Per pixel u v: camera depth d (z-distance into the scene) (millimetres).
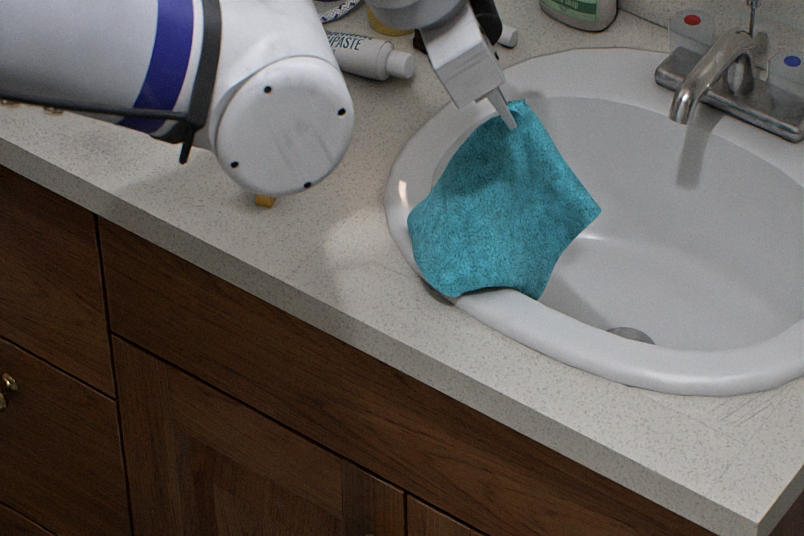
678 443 1922
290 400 2177
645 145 2225
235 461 2284
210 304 2173
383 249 2085
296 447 2211
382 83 2247
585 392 1963
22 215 2276
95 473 2442
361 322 2022
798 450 1917
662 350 1979
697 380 1957
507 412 1971
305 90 1620
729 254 2226
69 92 1581
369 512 2196
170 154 2175
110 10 1568
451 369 1985
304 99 1624
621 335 2191
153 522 2426
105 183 2147
